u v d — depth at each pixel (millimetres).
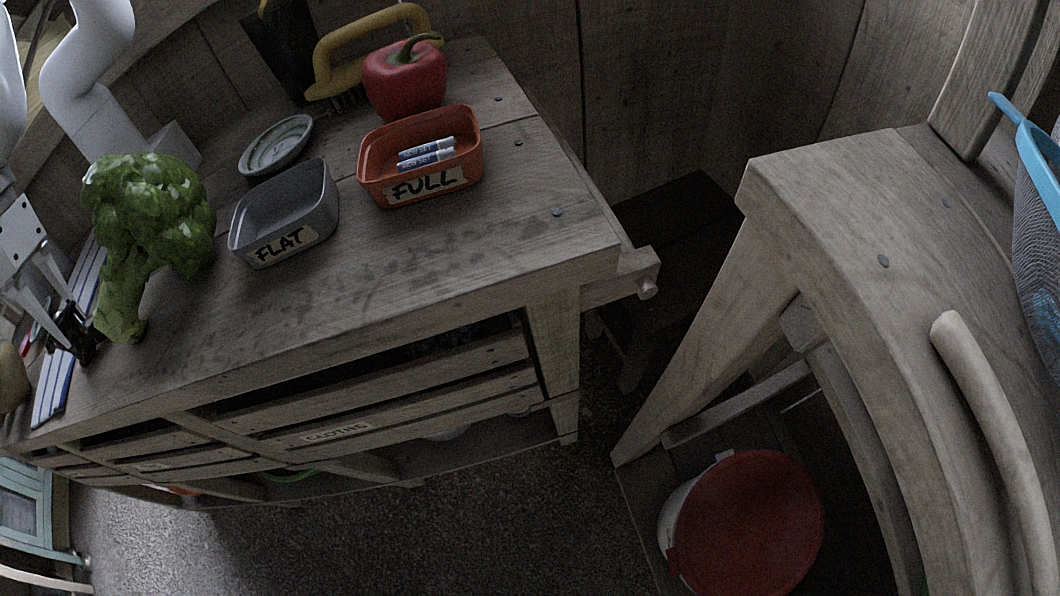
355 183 294
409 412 409
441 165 240
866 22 291
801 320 145
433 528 846
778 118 564
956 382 69
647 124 742
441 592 746
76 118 199
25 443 188
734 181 778
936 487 59
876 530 446
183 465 406
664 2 516
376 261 242
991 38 60
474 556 797
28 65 208
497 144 292
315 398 320
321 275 243
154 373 218
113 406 204
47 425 196
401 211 265
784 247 130
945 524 51
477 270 227
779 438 765
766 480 507
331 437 417
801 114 504
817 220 113
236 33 366
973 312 78
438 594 743
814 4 361
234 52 387
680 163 866
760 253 162
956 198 107
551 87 621
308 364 233
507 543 809
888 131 138
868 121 370
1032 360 55
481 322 495
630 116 714
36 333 286
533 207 249
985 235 92
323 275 243
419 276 230
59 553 492
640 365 796
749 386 930
